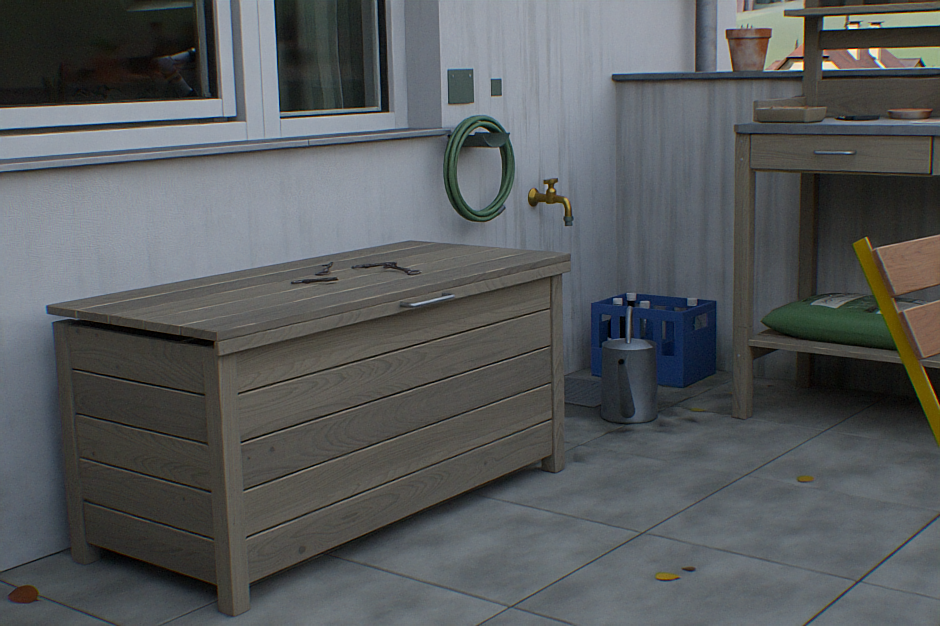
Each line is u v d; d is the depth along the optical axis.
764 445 3.583
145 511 2.668
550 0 4.181
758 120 3.705
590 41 4.384
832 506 3.081
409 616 2.519
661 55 4.756
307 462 2.664
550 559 2.793
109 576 2.758
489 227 4.041
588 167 4.447
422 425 2.945
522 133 4.130
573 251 4.423
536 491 3.243
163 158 3.034
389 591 2.642
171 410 2.562
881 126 3.442
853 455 3.473
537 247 4.254
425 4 3.782
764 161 3.671
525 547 2.866
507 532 2.961
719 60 5.106
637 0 4.592
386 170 3.644
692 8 4.902
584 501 3.160
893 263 1.667
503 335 3.156
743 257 3.763
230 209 3.209
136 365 2.608
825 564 2.728
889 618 2.457
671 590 2.613
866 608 2.505
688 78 4.330
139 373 2.606
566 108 4.310
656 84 4.434
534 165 4.198
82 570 2.795
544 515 3.068
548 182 4.134
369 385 2.791
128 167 2.959
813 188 4.070
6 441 2.779
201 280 3.007
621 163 4.568
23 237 2.765
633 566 2.743
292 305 2.655
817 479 3.282
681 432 3.729
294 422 2.624
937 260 1.736
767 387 4.219
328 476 2.717
